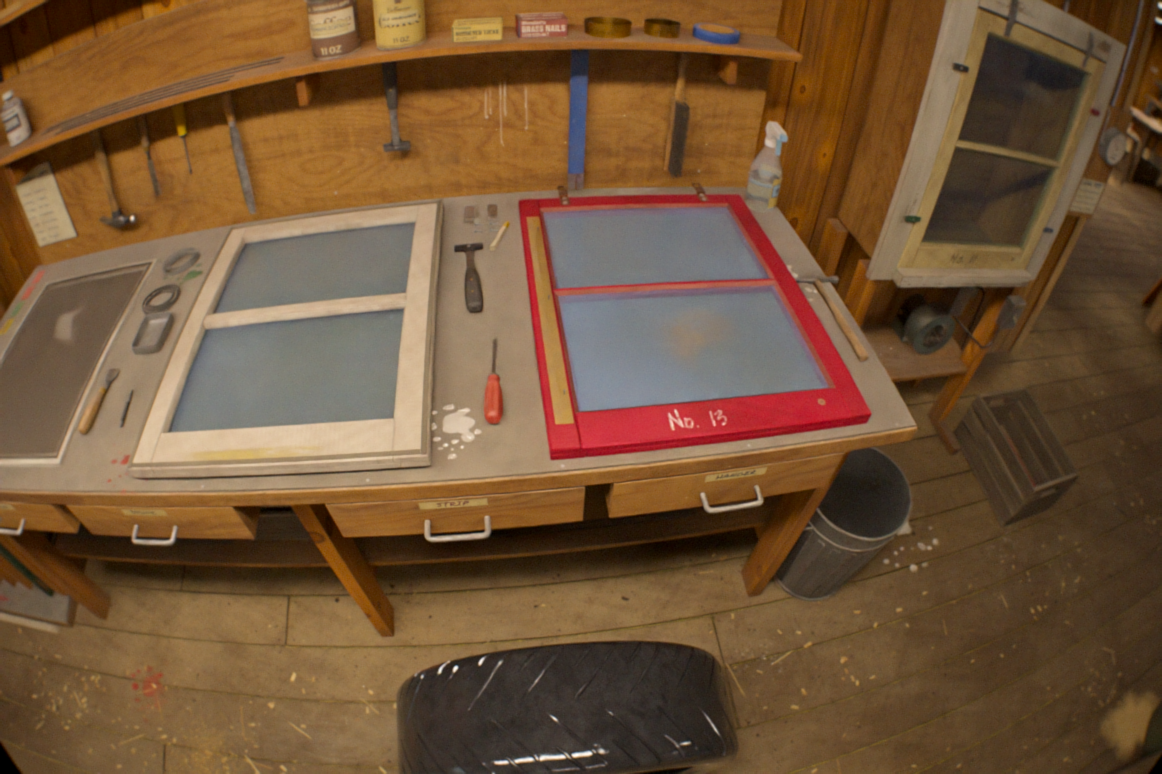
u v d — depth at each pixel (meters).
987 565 1.684
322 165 1.338
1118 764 1.056
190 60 1.052
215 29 1.019
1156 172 4.882
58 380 0.985
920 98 1.199
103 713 1.170
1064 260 2.049
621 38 1.118
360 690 1.400
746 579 1.662
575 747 0.783
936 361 1.918
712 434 0.944
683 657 0.959
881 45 1.370
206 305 1.105
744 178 1.547
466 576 1.675
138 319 1.130
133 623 1.409
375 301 1.119
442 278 1.237
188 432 0.875
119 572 1.522
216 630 1.455
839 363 1.064
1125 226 3.837
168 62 1.036
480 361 1.073
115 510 0.854
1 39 0.842
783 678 1.470
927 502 1.876
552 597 1.643
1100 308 2.824
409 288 1.149
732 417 0.967
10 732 0.986
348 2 0.978
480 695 0.858
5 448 0.826
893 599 1.625
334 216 1.337
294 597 1.572
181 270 1.242
